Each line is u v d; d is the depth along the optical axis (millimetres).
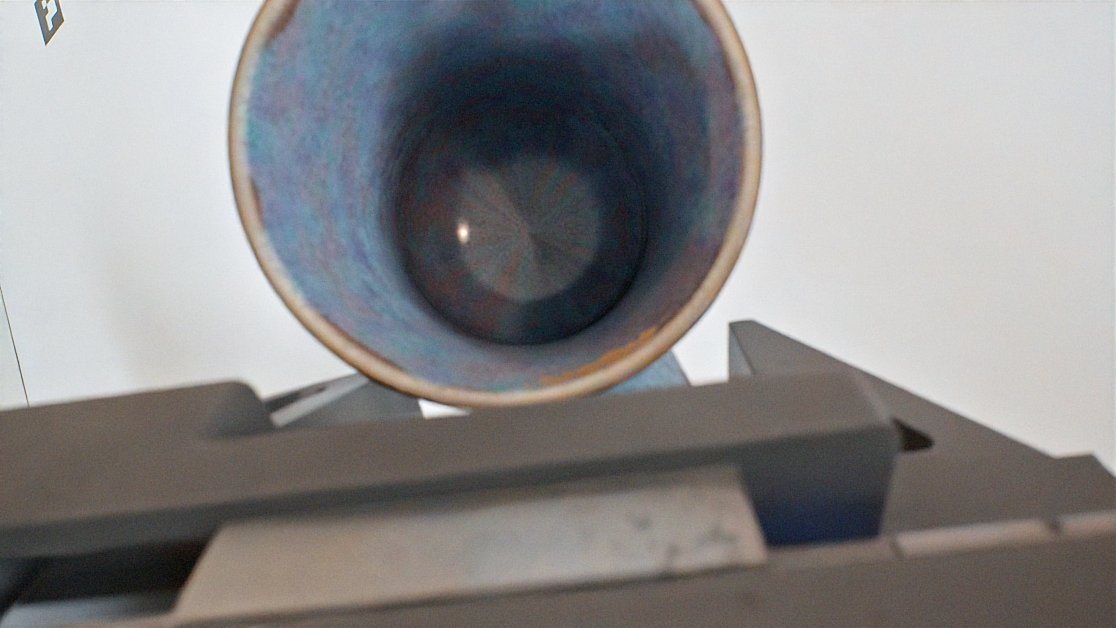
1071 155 265
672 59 99
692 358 358
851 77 303
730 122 88
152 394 59
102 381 720
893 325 305
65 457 53
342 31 95
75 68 683
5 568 50
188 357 624
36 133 744
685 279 92
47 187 743
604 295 193
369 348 85
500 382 89
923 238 295
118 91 643
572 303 199
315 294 86
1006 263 279
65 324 754
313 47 91
